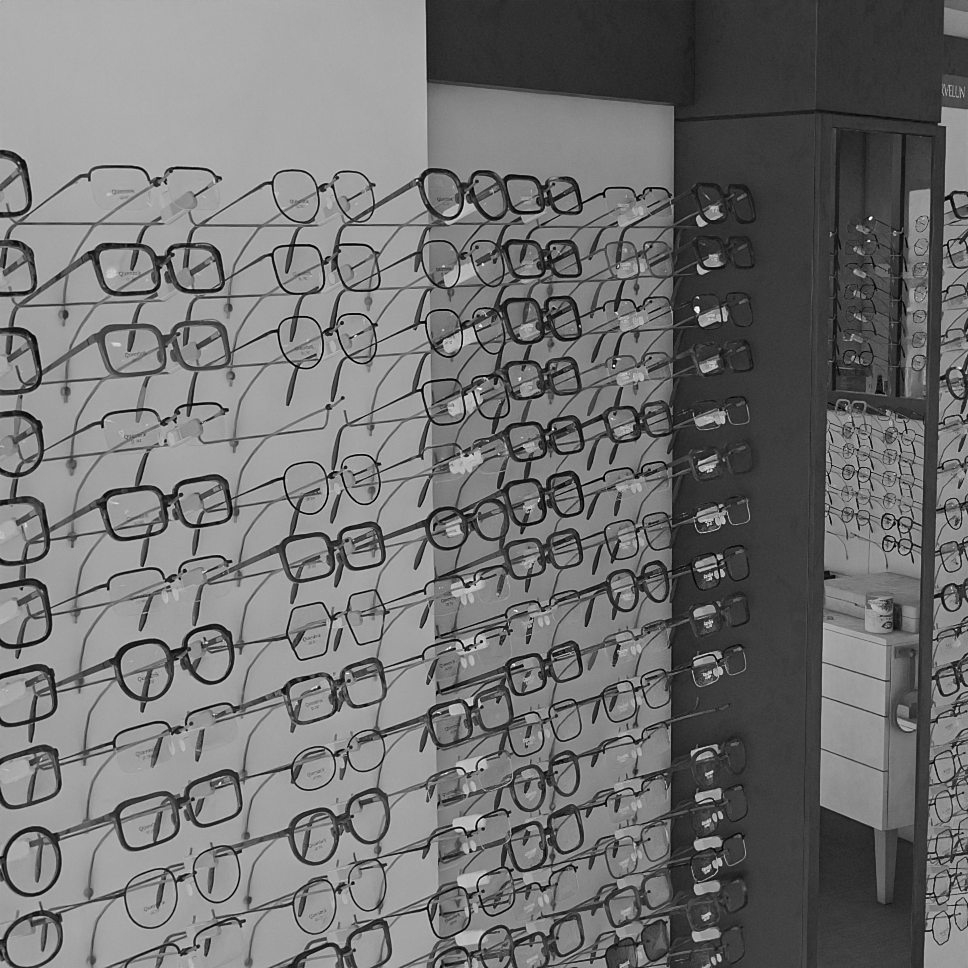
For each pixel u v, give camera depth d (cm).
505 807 211.3
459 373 195.8
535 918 217.9
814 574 222.3
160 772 161.2
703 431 230.0
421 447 183.4
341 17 171.2
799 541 222.7
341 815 161.0
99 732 155.3
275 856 173.7
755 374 224.0
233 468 165.1
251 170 163.8
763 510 225.6
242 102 162.2
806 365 219.2
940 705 292.7
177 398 159.1
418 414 174.5
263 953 173.6
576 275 190.1
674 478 233.8
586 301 215.5
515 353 205.5
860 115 224.0
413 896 190.7
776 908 231.4
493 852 210.2
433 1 185.0
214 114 159.7
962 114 280.5
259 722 166.7
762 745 229.8
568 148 210.1
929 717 252.6
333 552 156.8
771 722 228.5
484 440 173.4
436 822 192.7
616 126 217.3
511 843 191.0
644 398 227.0
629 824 232.6
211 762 166.0
